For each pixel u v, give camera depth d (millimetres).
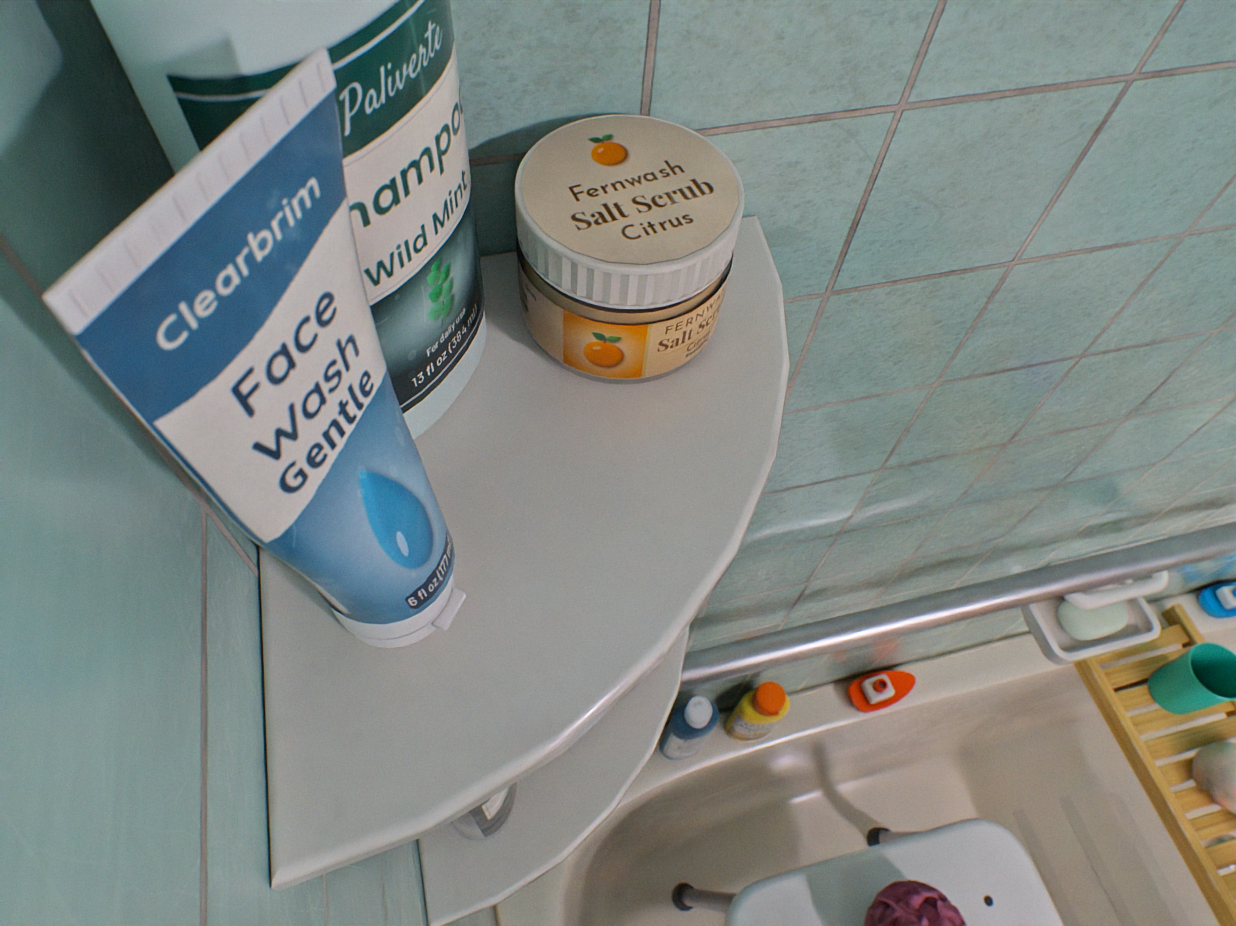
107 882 136
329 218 153
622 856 1331
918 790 1460
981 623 1144
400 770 229
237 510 162
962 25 304
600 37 272
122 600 162
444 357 267
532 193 266
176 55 155
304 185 143
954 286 443
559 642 251
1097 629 1002
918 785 1464
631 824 1242
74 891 126
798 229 374
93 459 161
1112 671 1228
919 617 779
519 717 238
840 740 1269
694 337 291
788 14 282
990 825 1037
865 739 1311
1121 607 1019
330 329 165
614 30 271
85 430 160
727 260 276
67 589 141
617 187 269
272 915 213
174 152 179
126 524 170
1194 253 476
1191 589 1317
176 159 181
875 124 333
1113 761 1504
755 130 320
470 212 250
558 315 278
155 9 147
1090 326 517
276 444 162
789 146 332
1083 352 544
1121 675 1225
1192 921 1372
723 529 274
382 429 194
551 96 286
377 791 226
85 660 143
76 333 108
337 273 162
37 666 128
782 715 1067
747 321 323
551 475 282
